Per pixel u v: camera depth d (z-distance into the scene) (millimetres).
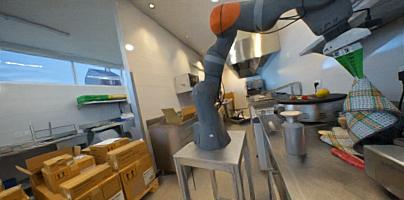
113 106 3458
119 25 1497
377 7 390
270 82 3686
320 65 1122
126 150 1219
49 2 1449
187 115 1639
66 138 2082
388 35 559
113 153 1154
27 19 1613
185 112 1597
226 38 605
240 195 477
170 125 1482
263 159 1398
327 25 350
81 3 1550
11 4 1371
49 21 1722
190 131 1690
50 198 859
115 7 1487
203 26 2553
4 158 1778
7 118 1854
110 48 2764
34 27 1771
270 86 3781
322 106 637
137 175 1255
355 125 346
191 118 1729
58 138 2260
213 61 595
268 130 710
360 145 363
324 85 1106
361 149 351
